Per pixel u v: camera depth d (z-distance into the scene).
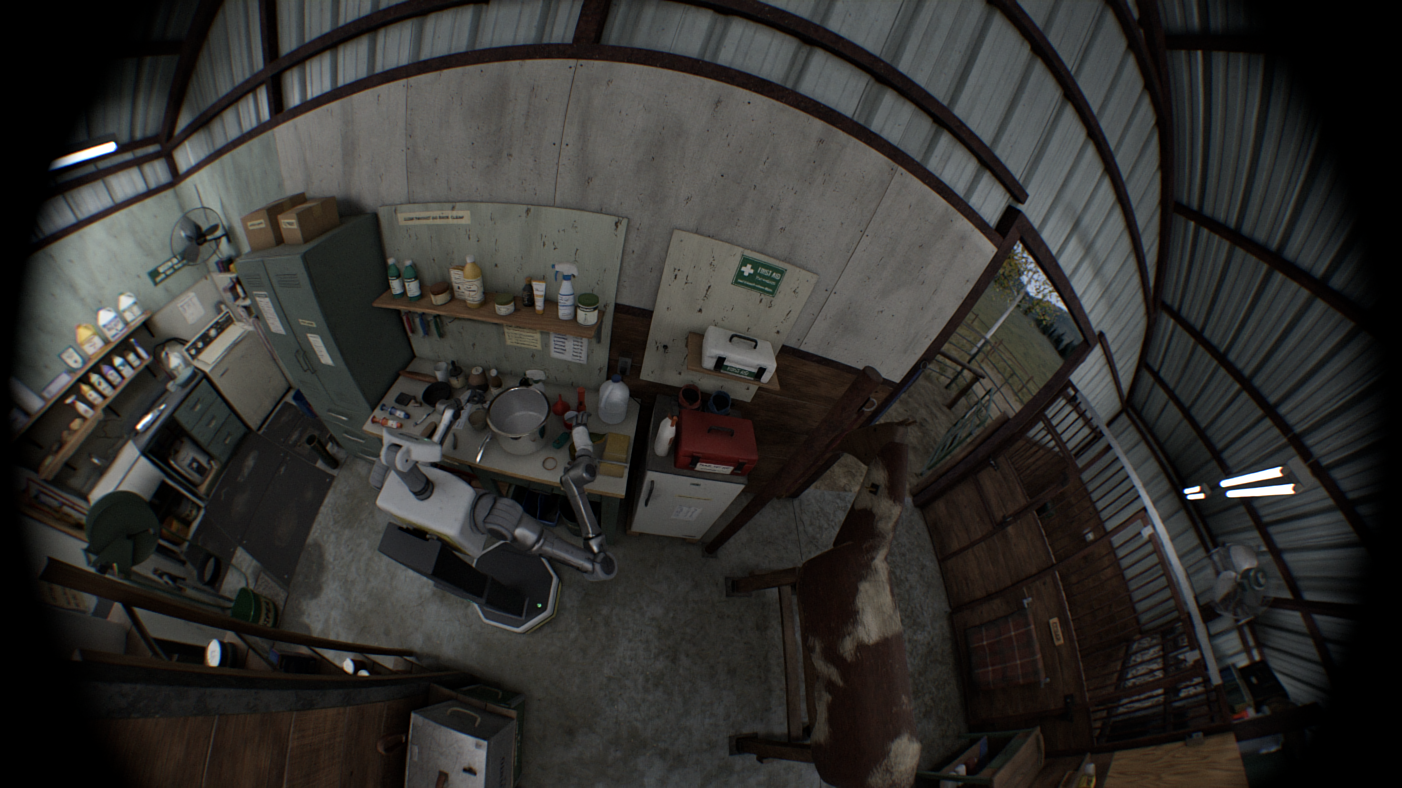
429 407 1.254
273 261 0.385
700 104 0.704
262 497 0.846
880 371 1.570
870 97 0.658
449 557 0.635
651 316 1.347
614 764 1.009
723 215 1.015
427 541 0.582
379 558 1.260
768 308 1.296
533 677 1.246
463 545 0.663
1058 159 0.513
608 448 1.424
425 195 0.790
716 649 1.680
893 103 0.638
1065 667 0.771
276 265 0.404
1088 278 0.893
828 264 1.143
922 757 1.128
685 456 1.296
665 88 0.656
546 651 1.383
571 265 1.025
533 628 1.376
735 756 1.178
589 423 1.522
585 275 1.168
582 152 0.808
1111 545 1.635
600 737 1.113
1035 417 1.819
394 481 0.604
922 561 2.553
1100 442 2.208
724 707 1.413
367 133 0.469
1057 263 0.872
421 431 1.159
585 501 1.030
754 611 1.920
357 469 1.524
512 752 0.637
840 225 1.011
